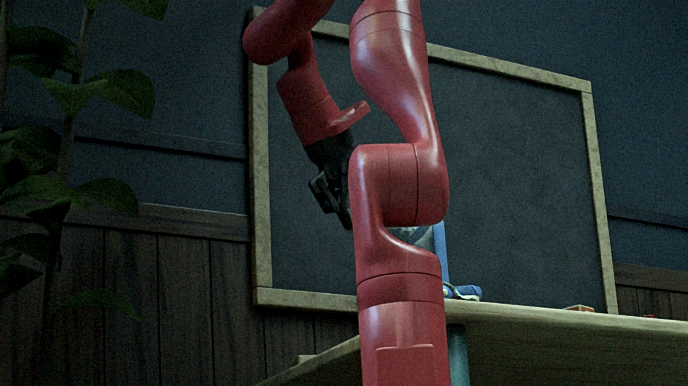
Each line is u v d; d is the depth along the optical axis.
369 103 2.218
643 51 2.771
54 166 1.554
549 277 2.398
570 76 2.595
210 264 1.943
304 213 2.072
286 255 2.029
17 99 1.775
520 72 2.472
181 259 1.907
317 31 2.168
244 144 2.038
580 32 2.651
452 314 1.514
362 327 1.259
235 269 1.969
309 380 1.790
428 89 1.368
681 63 2.848
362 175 1.270
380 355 1.227
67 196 1.424
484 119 2.391
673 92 2.802
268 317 1.988
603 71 2.666
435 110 2.316
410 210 1.292
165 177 1.924
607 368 1.941
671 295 2.621
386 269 1.251
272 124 2.071
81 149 1.834
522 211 2.395
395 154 1.286
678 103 2.803
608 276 2.488
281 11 1.667
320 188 1.797
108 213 1.835
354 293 2.099
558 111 2.528
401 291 1.246
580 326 1.647
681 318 2.623
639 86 2.730
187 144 1.958
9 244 1.473
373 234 1.254
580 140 2.548
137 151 1.900
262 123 2.046
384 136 2.223
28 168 1.521
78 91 1.458
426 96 1.352
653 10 2.834
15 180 1.526
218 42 2.049
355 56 1.386
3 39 1.454
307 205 2.079
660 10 2.851
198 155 1.974
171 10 1.999
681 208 2.716
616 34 2.726
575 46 2.629
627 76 2.713
